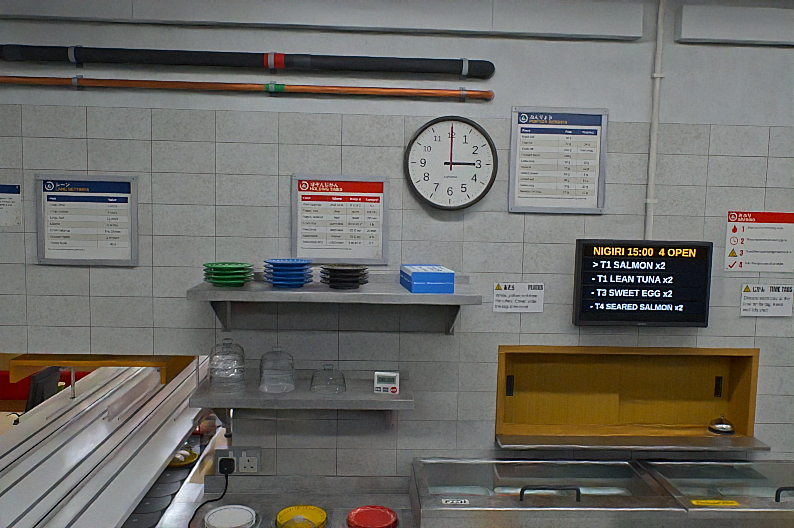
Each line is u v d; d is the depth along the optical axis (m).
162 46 2.115
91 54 2.050
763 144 2.223
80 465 1.996
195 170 2.154
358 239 2.191
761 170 2.231
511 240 2.217
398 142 2.173
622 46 2.175
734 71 2.197
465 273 2.221
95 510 1.712
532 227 2.216
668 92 2.194
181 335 2.200
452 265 2.217
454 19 2.096
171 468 2.565
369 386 2.144
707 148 2.217
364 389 2.108
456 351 2.244
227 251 2.182
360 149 2.170
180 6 2.059
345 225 2.186
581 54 2.172
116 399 2.456
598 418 2.393
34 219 2.147
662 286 2.178
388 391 2.061
